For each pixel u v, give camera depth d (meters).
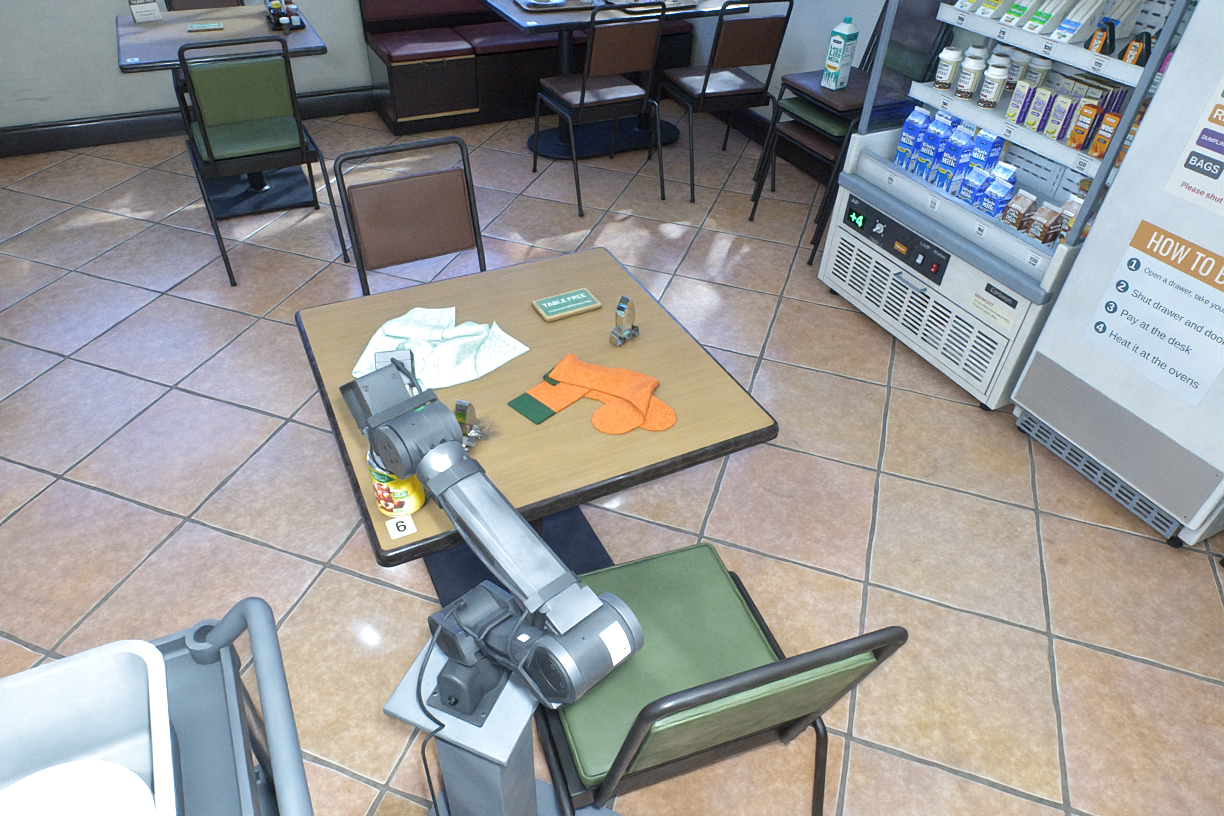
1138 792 1.663
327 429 2.457
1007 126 2.442
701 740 1.018
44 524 2.127
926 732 1.750
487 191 3.806
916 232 2.639
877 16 3.428
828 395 2.668
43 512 2.159
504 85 4.360
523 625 0.835
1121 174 1.980
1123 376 2.115
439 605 1.967
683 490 2.302
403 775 1.640
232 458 2.344
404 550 1.188
